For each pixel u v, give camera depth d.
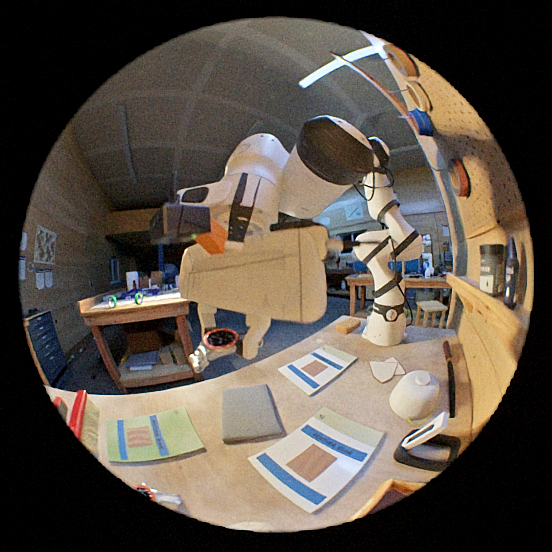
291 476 0.064
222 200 0.131
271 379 0.319
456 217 0.245
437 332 0.306
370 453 0.070
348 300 3.863
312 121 0.099
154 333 1.236
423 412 0.084
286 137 2.093
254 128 1.718
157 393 0.204
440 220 1.982
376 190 0.366
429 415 0.073
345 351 0.402
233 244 0.136
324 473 0.060
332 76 0.571
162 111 0.776
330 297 4.462
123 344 1.438
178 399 0.210
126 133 0.713
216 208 0.138
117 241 3.201
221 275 0.146
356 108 1.095
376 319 0.416
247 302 0.123
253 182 0.139
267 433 0.153
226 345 0.127
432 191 1.949
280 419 0.191
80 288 1.109
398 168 2.448
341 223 4.521
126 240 3.355
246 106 1.238
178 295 1.165
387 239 0.365
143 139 1.115
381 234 0.385
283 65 0.479
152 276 1.473
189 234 0.096
